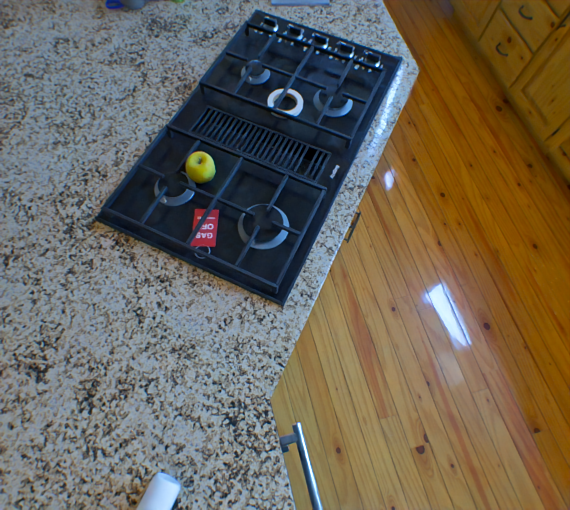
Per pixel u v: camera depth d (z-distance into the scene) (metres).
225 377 0.804
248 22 1.175
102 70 1.149
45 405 0.773
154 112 1.089
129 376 0.800
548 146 2.064
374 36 1.240
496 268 1.919
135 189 0.975
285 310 0.866
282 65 1.166
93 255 0.907
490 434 1.611
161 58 1.175
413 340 1.763
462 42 2.582
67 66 1.151
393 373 1.701
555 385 1.698
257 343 0.835
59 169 1.003
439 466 1.558
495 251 1.958
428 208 2.050
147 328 0.841
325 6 1.294
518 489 1.534
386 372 1.703
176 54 1.184
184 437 0.756
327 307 1.816
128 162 1.017
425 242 1.968
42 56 1.164
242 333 0.843
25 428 0.756
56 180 0.989
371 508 1.493
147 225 0.934
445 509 1.499
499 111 2.342
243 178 0.996
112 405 0.776
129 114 1.083
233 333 0.842
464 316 1.815
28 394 0.781
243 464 0.740
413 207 2.050
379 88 1.138
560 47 1.889
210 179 0.972
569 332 1.797
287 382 1.675
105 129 1.060
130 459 0.739
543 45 1.988
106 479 0.724
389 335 1.770
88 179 0.993
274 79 1.141
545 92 2.012
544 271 1.919
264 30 1.169
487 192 2.101
